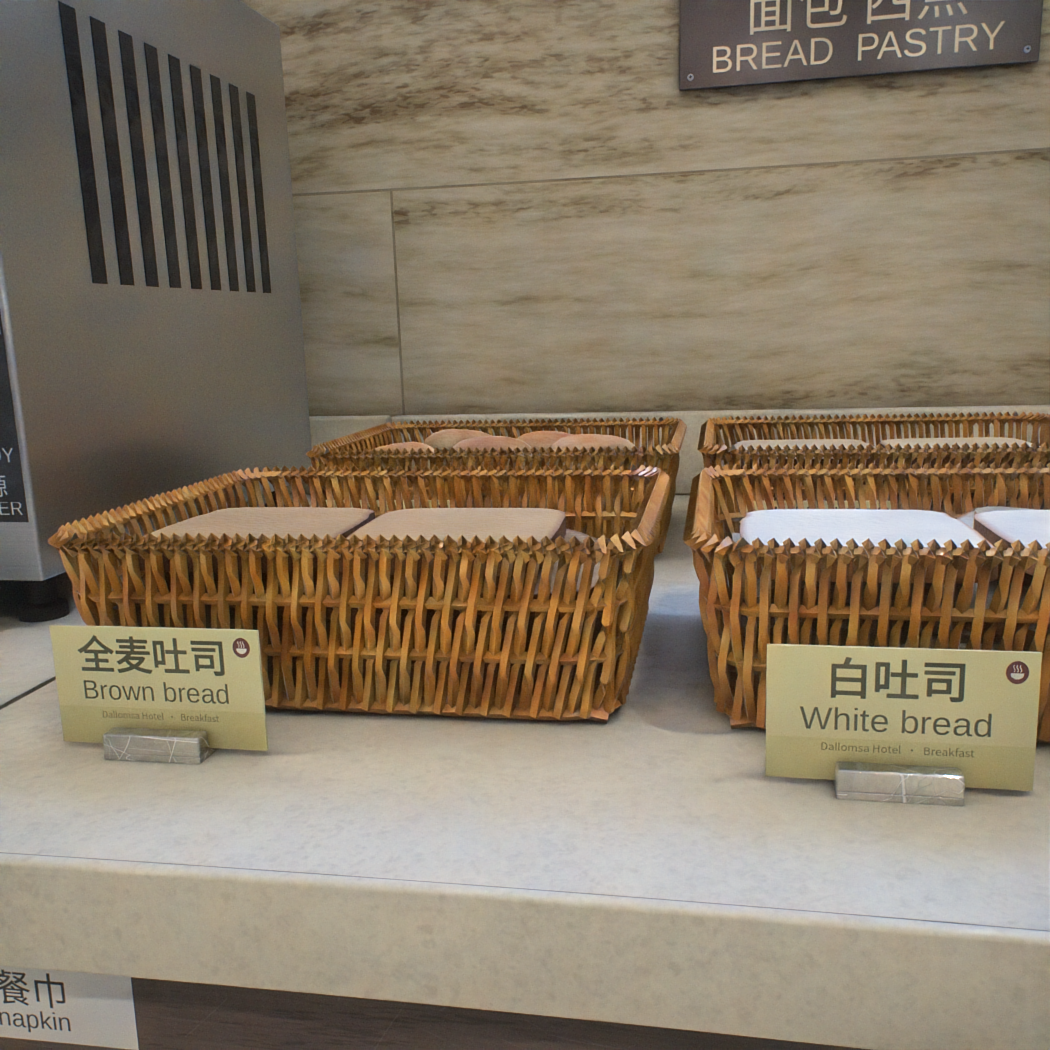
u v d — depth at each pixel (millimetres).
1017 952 276
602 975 301
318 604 426
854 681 355
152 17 692
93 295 626
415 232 990
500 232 975
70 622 605
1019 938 276
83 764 404
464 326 1000
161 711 409
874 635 403
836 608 388
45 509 583
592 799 360
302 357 938
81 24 616
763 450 663
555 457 685
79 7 614
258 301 848
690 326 960
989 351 917
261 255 852
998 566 430
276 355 883
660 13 911
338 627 432
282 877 316
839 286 929
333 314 1022
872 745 358
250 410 834
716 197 933
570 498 597
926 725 353
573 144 947
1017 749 349
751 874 309
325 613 429
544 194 961
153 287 692
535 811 352
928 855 317
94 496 628
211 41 771
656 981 298
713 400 969
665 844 328
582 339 981
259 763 399
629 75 926
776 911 290
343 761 398
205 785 381
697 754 394
